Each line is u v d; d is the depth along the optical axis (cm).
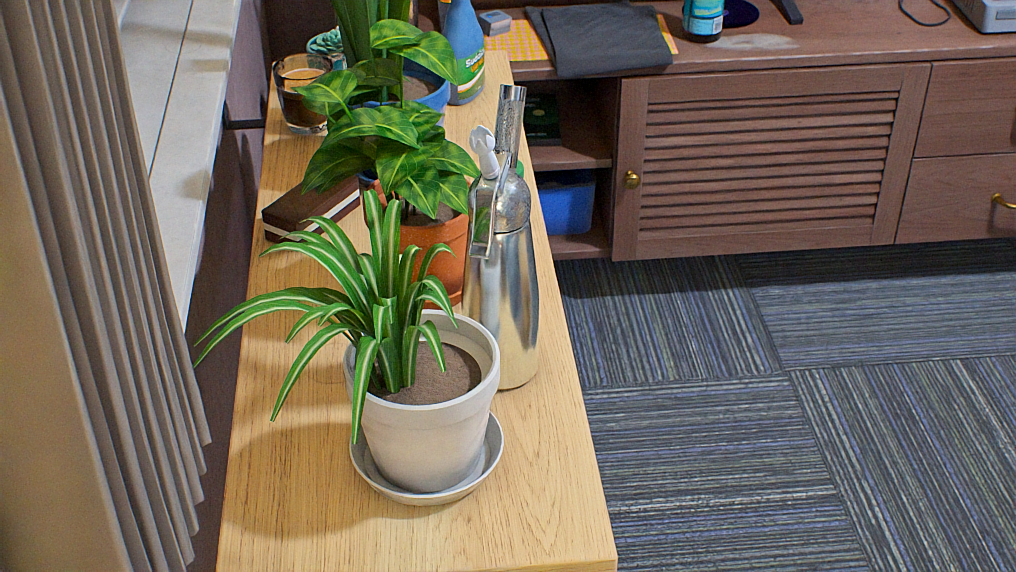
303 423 123.9
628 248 248.2
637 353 247.7
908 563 204.6
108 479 65.7
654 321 255.8
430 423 107.8
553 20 235.8
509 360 124.9
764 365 244.6
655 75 227.4
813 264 271.4
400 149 124.9
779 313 257.7
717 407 234.9
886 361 245.3
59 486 61.3
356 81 124.2
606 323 255.4
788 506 214.8
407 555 110.2
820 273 268.8
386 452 112.6
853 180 244.2
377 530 112.6
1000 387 239.0
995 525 211.1
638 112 230.2
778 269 270.0
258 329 135.8
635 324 255.1
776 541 208.5
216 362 167.7
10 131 50.1
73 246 59.9
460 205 129.0
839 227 250.3
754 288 264.6
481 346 116.4
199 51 154.0
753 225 248.8
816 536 209.3
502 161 114.2
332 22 262.5
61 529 63.0
